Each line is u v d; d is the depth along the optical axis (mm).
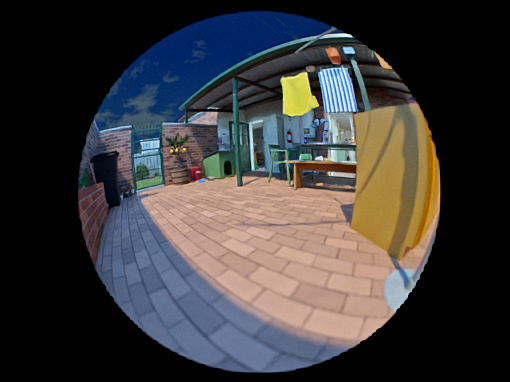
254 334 295
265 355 206
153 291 409
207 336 266
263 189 2398
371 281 410
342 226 969
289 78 1670
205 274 593
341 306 349
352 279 467
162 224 1139
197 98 3119
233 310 400
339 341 198
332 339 218
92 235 465
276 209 1455
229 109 5010
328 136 3664
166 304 364
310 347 212
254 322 347
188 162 4075
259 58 1640
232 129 5301
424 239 454
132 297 316
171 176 3432
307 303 408
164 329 236
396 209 513
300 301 425
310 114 3724
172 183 3727
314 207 1430
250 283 548
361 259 577
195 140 4147
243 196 2024
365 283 415
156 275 519
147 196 2375
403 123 375
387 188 578
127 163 2526
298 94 1684
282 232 993
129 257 590
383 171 596
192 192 2481
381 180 620
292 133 4656
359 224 826
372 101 2422
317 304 393
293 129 4595
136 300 312
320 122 2378
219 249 814
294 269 618
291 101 1778
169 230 1032
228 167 4539
